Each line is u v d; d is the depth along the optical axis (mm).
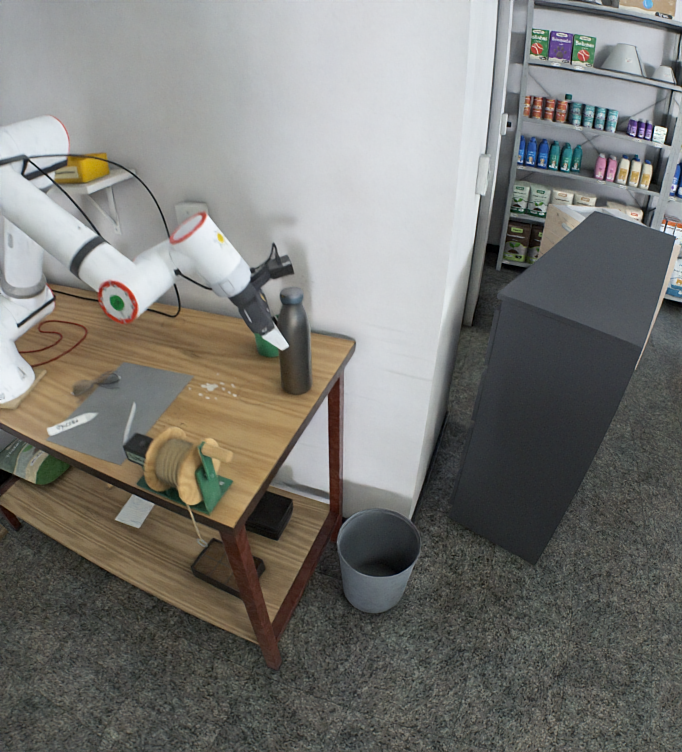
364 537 1494
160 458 697
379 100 837
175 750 1039
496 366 1283
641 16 2165
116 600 1428
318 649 1324
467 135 908
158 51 916
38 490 1565
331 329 1207
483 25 885
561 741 1028
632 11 2171
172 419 937
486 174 1283
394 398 1260
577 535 1631
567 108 2900
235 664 1274
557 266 1334
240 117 957
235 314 1299
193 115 990
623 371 1027
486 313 3041
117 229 1275
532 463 1349
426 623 1389
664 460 1918
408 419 1284
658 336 2835
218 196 1098
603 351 1043
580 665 1216
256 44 844
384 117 854
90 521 1470
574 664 1222
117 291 693
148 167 1118
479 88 989
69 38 958
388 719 1136
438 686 1212
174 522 1488
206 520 747
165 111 1006
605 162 2849
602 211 2496
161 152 1078
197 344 1167
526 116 2892
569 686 1165
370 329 1162
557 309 1107
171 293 1346
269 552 1405
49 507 1505
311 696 1198
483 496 1557
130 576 1309
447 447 2049
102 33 925
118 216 1251
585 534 1632
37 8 925
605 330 1027
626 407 2240
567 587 1455
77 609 1382
